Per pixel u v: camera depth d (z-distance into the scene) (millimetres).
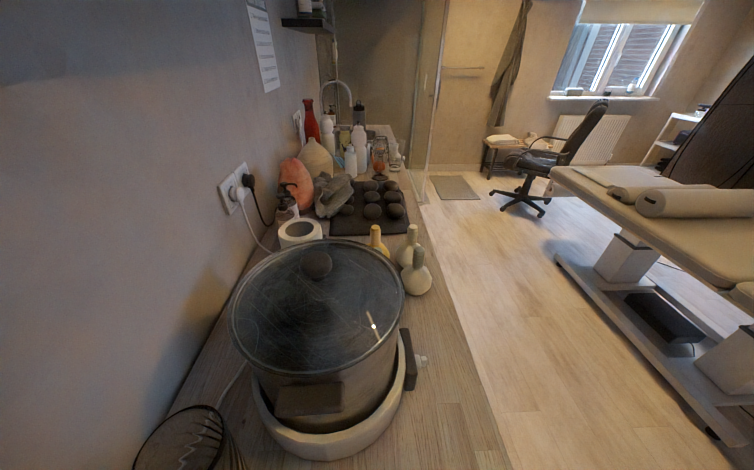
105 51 357
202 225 563
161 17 457
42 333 283
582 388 1321
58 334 297
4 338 253
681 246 1194
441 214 2708
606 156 3535
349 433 350
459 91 3095
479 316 1674
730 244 1202
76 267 317
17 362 262
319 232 671
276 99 1055
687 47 2921
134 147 399
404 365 427
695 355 1468
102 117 351
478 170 3678
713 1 2694
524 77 3035
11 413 257
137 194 403
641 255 1664
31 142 276
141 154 412
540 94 3147
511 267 2054
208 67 594
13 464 258
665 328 1486
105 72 356
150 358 423
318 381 276
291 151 1260
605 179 1726
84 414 323
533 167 2442
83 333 323
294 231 715
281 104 1118
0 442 249
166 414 454
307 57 1658
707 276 1096
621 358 1451
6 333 254
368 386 330
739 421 1207
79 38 324
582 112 3285
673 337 1448
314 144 1123
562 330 1594
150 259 426
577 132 2133
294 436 347
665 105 3273
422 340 555
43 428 282
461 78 3017
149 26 431
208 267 582
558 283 1916
